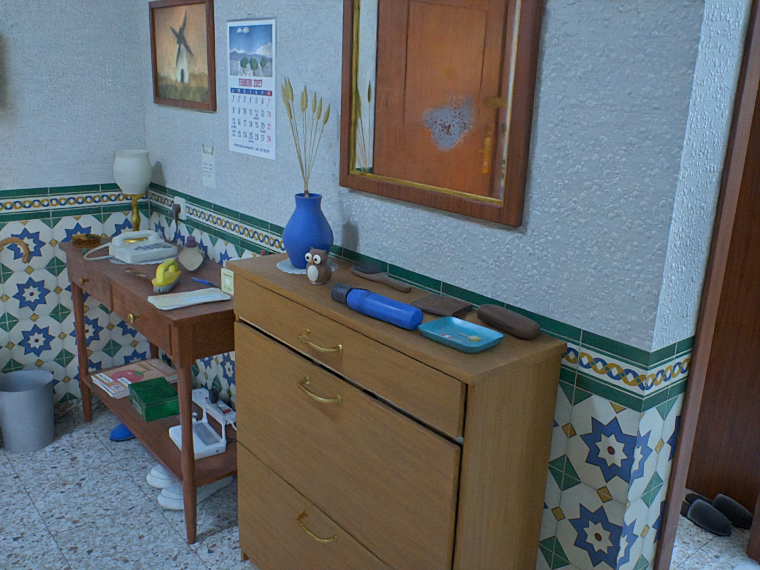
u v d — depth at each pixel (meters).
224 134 2.416
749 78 1.248
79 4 2.667
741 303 2.410
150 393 2.606
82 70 2.731
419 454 1.394
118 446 2.805
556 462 1.497
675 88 1.175
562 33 1.327
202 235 2.671
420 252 1.730
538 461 1.467
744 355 2.429
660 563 1.528
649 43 1.198
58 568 2.108
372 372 1.475
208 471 2.260
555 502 1.515
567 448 1.468
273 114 2.144
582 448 1.438
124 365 3.036
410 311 1.419
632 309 1.301
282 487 1.864
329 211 2.003
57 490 2.497
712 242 1.329
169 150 2.787
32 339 2.855
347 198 1.927
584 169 1.335
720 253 1.344
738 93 1.251
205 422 2.503
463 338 1.395
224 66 2.345
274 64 2.098
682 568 2.224
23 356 2.849
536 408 1.413
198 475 2.235
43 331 2.876
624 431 1.354
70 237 2.855
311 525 1.774
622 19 1.230
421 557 1.440
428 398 1.347
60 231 2.824
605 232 1.321
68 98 2.723
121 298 2.331
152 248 2.575
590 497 1.441
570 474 1.472
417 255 1.740
